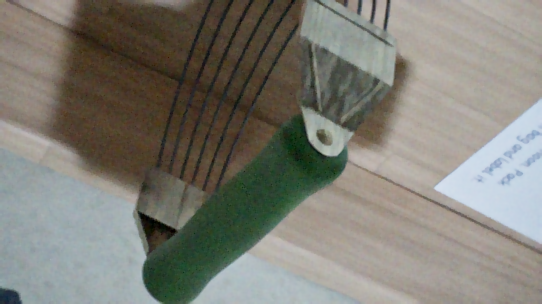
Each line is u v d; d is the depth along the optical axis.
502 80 0.405
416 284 0.427
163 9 0.401
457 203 0.463
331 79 0.270
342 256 0.416
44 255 0.370
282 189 0.266
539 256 0.476
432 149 0.439
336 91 0.269
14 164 0.386
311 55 0.268
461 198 0.458
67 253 0.375
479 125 0.425
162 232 0.339
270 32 0.402
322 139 0.260
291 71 0.416
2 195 0.376
